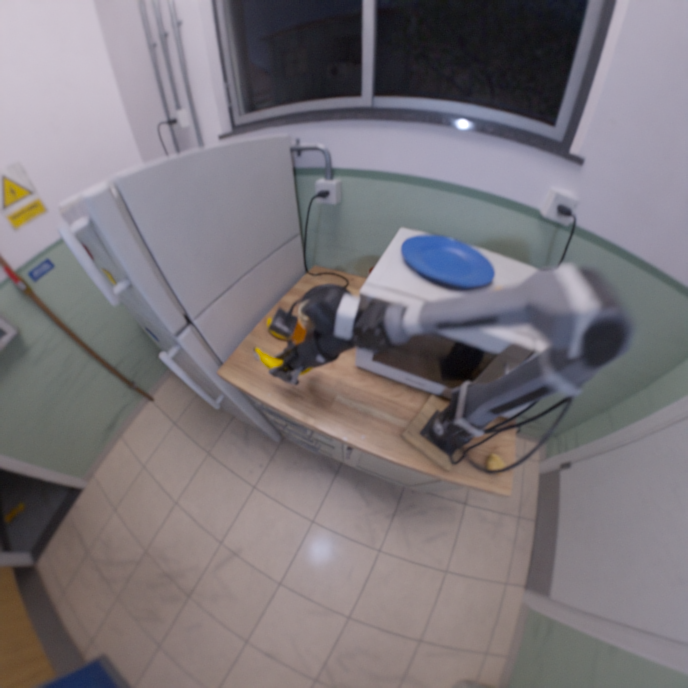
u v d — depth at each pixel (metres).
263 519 0.974
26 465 0.514
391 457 0.445
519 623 0.461
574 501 0.662
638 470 0.410
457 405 0.360
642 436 0.451
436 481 0.642
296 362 0.411
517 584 0.623
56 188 0.496
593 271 0.142
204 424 1.339
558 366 0.186
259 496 1.061
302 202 0.748
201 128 0.615
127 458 1.096
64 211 0.292
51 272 0.612
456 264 0.460
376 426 0.495
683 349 0.329
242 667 0.401
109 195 0.223
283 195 0.637
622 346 0.113
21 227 0.411
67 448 0.784
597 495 0.551
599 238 0.372
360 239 0.772
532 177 0.384
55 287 0.651
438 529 0.918
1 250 0.356
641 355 0.460
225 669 0.377
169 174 0.303
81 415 0.889
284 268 0.799
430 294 0.393
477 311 0.205
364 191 0.631
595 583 0.314
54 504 0.715
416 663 0.433
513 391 0.247
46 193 0.462
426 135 0.437
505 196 0.455
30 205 0.415
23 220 0.409
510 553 0.752
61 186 0.514
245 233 0.561
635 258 0.331
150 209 0.301
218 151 0.372
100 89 0.426
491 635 0.466
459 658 0.416
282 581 0.751
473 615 0.564
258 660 0.441
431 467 0.424
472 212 0.533
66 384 0.787
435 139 0.435
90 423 0.952
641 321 0.406
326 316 0.334
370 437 0.478
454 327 0.231
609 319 0.110
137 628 0.408
